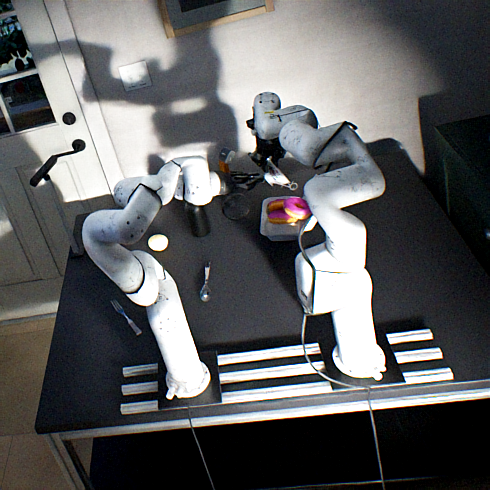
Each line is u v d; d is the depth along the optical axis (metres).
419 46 2.368
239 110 2.589
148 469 2.091
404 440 1.905
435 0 2.281
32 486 2.439
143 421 1.746
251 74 2.507
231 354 1.798
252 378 1.720
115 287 2.248
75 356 2.015
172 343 1.643
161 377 1.799
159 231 2.456
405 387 1.562
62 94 2.663
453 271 1.828
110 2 2.440
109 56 2.548
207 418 1.721
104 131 2.700
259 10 2.355
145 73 2.558
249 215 2.362
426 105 2.475
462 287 1.769
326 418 2.047
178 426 1.752
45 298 3.238
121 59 2.548
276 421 2.094
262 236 2.234
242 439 2.077
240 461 2.013
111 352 1.980
